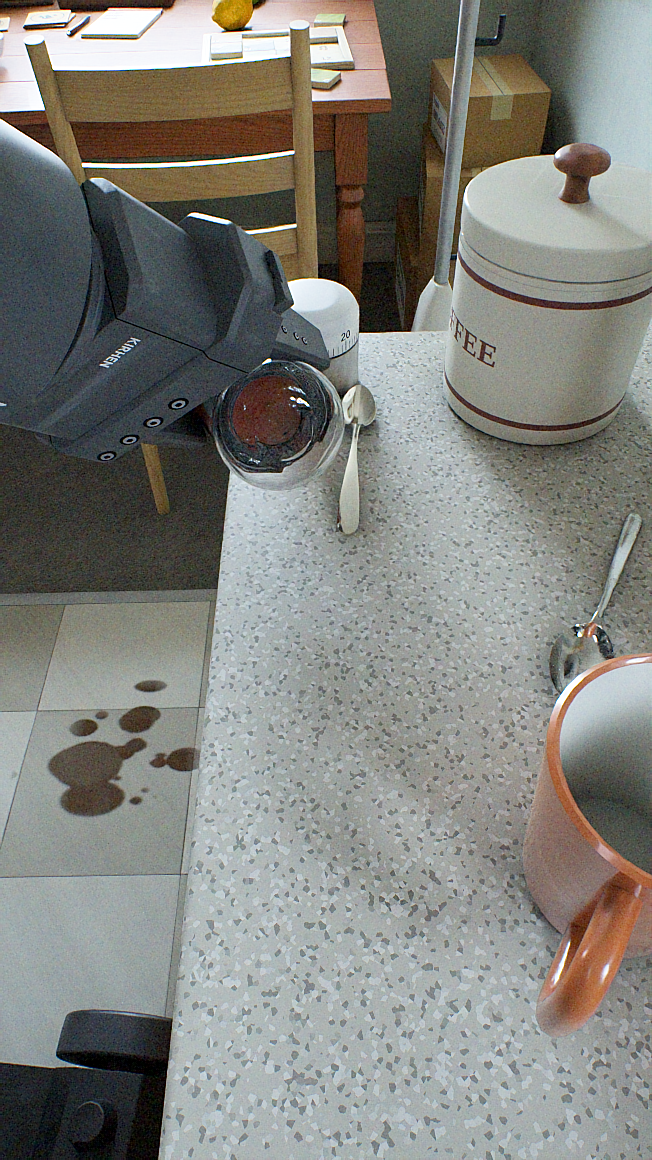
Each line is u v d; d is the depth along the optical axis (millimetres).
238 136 1410
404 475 447
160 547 1651
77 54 1521
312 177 1186
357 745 334
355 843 306
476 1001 268
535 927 283
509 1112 247
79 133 1404
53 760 1326
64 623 1524
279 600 388
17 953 1126
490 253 389
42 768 1319
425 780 323
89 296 231
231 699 351
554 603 382
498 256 386
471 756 329
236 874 299
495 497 433
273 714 345
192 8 1717
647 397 488
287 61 1049
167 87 1046
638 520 414
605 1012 265
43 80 1033
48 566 1625
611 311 390
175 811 1262
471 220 394
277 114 1330
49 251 203
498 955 278
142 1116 824
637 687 256
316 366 328
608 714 265
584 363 413
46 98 1053
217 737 339
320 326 449
